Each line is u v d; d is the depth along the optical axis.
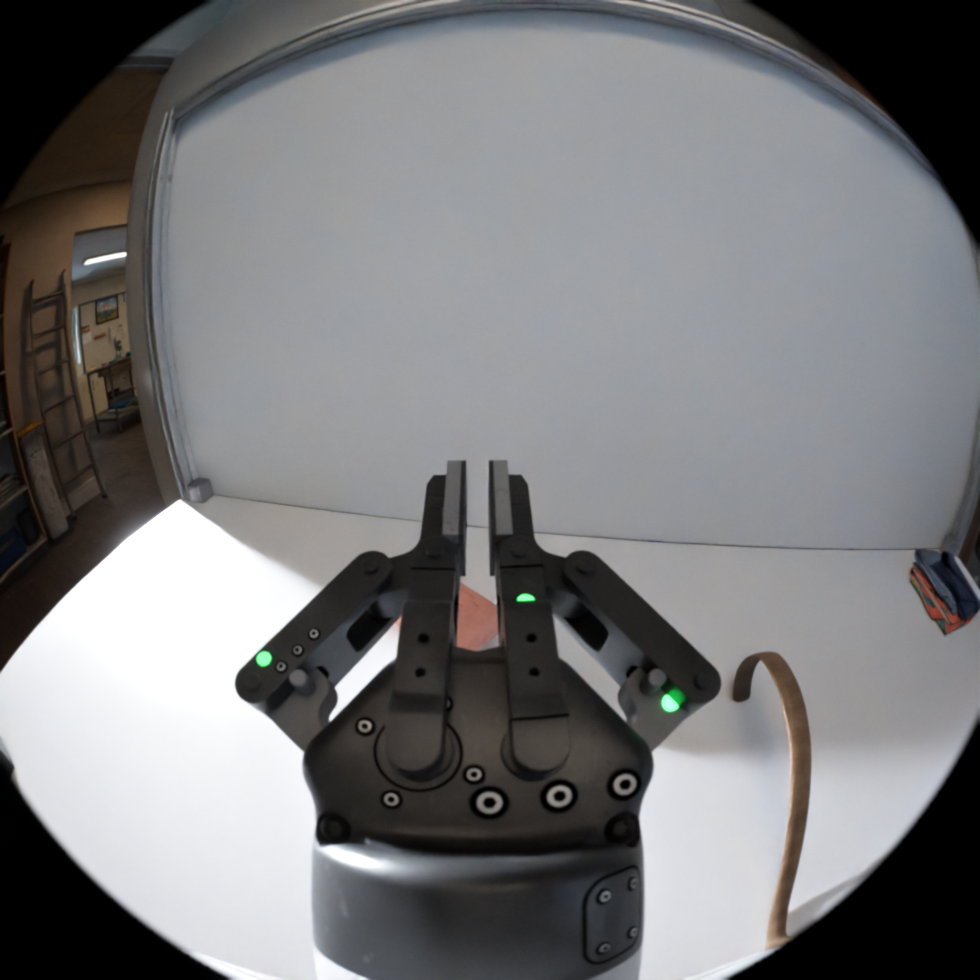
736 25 0.099
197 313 0.406
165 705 0.212
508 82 0.241
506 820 0.066
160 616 0.298
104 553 1.532
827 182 0.199
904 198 0.144
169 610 0.308
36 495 1.383
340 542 0.425
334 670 0.107
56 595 1.153
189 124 0.276
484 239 0.323
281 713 0.088
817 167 0.194
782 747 0.177
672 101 0.216
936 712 0.110
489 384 0.382
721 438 0.353
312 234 0.344
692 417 0.352
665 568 0.373
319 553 0.407
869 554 0.343
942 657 0.156
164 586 0.338
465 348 0.371
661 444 0.370
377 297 0.364
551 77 0.231
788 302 0.279
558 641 0.301
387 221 0.329
